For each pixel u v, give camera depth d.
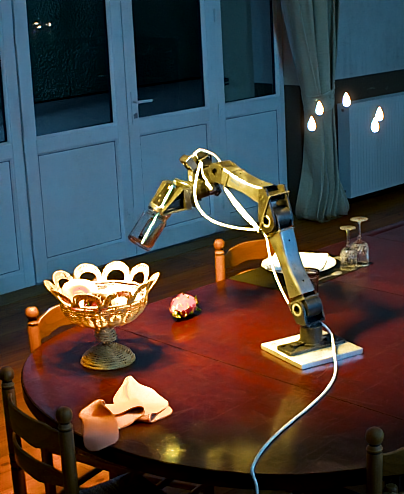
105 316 2.951
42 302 6.230
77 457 3.300
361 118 7.983
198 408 2.740
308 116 7.596
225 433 2.585
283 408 2.710
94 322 2.962
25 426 2.614
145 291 3.008
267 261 3.940
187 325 3.370
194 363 3.049
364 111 7.993
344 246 4.174
